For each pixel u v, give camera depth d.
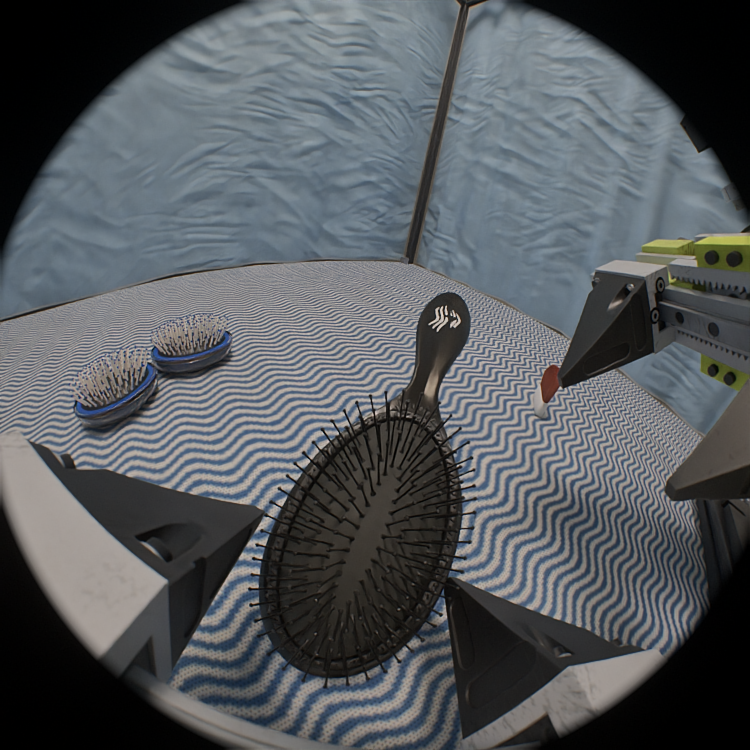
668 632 0.072
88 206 0.244
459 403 0.264
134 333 0.257
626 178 0.328
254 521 0.073
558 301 0.558
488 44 0.372
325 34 0.289
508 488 0.185
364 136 0.530
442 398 0.266
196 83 0.245
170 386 0.203
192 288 0.401
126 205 0.298
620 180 0.338
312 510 0.095
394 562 0.084
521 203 0.549
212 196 0.419
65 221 0.227
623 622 0.086
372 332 0.358
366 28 0.311
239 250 0.523
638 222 0.352
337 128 0.478
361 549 0.085
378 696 0.066
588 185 0.403
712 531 0.123
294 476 0.166
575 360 0.100
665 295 0.083
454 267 0.734
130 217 0.317
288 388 0.236
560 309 0.564
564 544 0.144
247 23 0.208
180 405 0.189
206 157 0.360
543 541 0.147
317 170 0.517
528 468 0.204
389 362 0.303
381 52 0.377
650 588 0.102
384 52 0.379
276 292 0.427
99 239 0.289
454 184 0.655
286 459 0.175
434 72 0.478
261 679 0.063
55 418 0.126
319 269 0.588
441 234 0.739
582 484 0.194
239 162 0.403
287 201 0.526
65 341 0.207
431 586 0.083
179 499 0.053
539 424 0.258
